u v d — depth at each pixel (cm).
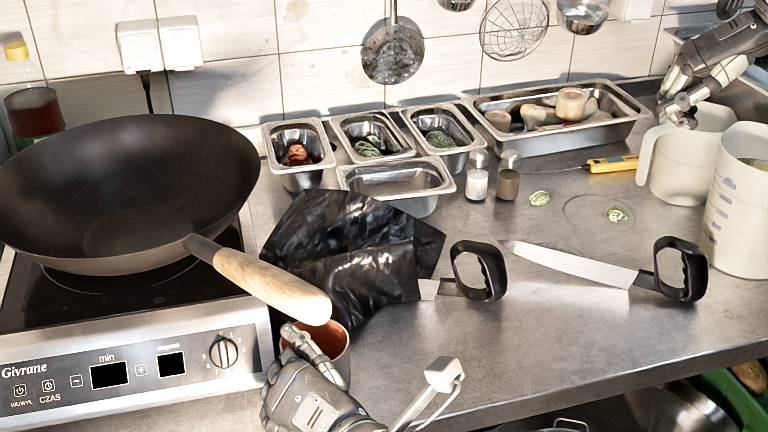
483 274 95.5
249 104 132.1
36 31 114.6
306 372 68.2
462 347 91.4
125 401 78.8
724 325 94.6
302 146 125.1
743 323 94.9
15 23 113.1
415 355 90.2
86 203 97.1
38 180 94.5
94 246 91.7
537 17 138.7
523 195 120.9
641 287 99.1
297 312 61.1
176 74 125.1
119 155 101.7
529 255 102.1
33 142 112.7
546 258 101.6
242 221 97.1
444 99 143.1
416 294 96.8
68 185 97.2
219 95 129.5
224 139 99.6
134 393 79.0
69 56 118.3
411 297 96.8
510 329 94.1
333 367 70.0
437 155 119.9
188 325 81.0
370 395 84.8
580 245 109.3
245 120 133.7
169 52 116.9
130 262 77.2
